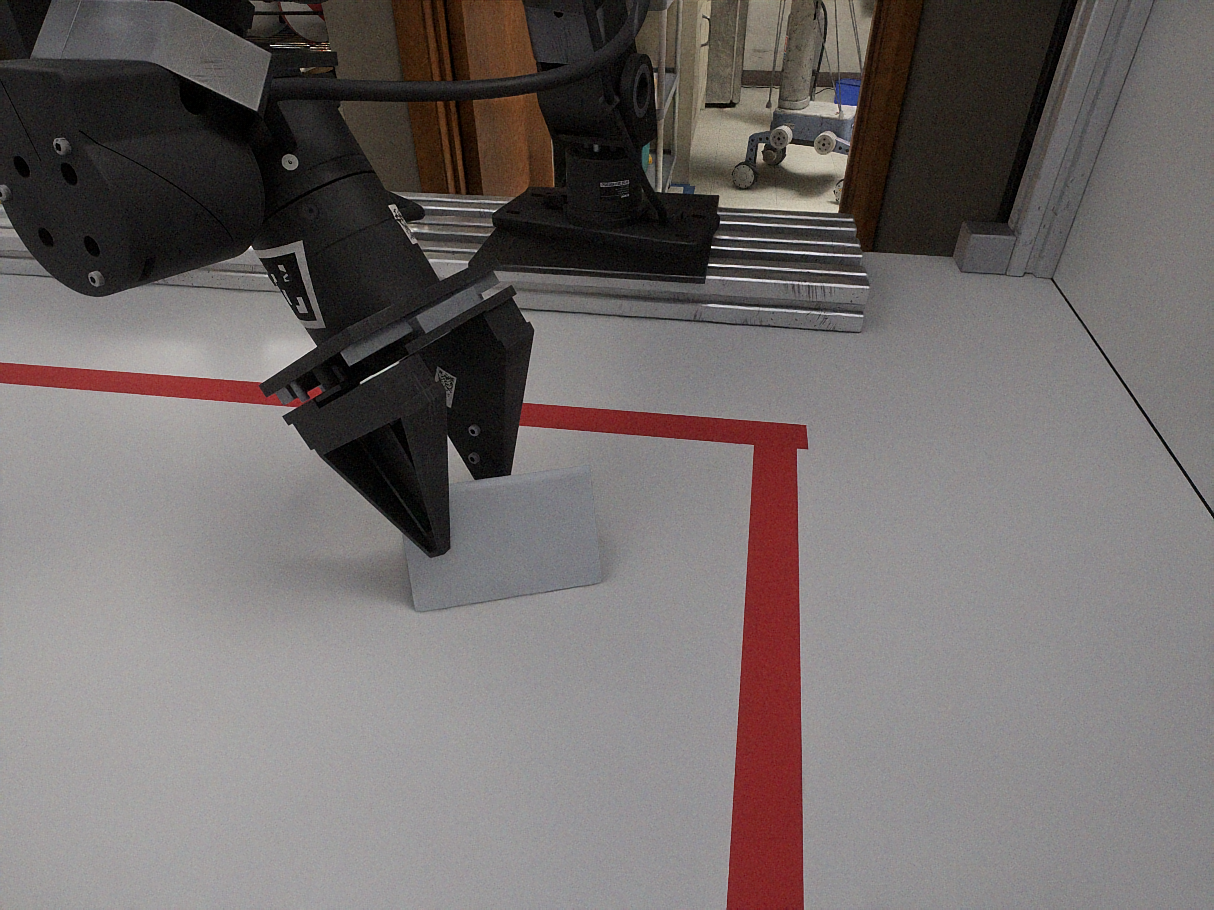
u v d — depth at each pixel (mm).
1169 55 508
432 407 304
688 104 3402
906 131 1495
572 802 293
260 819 289
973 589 378
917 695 330
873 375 541
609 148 609
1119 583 380
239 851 279
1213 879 266
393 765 306
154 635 361
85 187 228
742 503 432
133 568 397
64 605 377
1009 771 301
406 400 294
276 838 283
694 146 4124
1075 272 622
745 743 312
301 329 608
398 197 391
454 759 308
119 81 225
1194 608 366
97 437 492
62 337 603
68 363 570
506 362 347
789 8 5011
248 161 267
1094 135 591
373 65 1577
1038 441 476
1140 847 276
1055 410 503
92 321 624
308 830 286
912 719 320
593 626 363
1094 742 310
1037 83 1346
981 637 354
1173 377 470
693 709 326
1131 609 366
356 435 310
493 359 349
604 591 380
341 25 1538
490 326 341
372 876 272
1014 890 265
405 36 1517
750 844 279
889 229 1619
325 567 396
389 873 273
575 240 629
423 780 301
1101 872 269
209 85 246
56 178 232
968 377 537
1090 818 285
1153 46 530
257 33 1780
